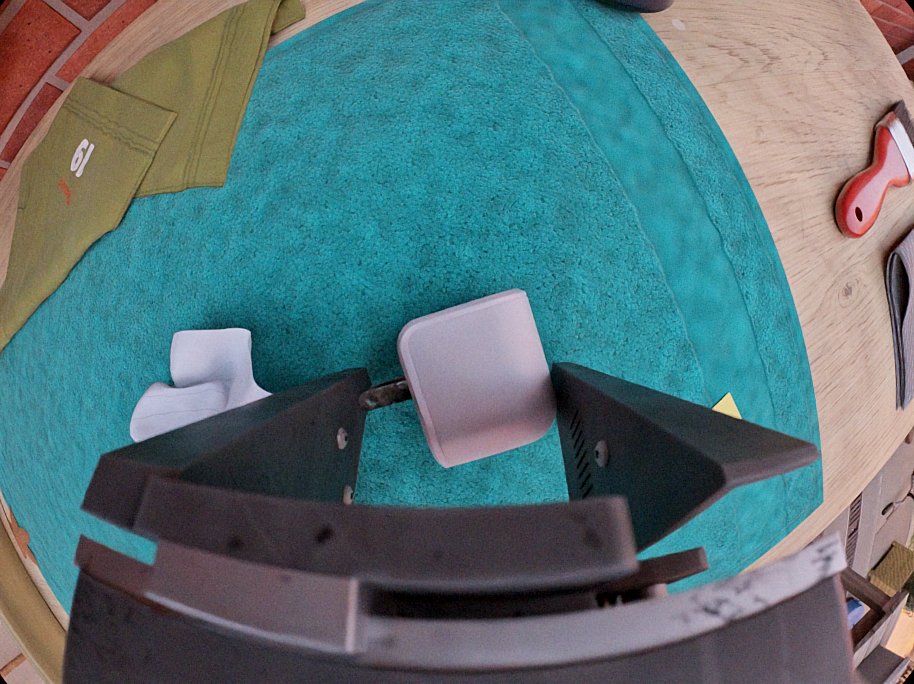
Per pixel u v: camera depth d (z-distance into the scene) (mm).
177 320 144
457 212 138
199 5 136
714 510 142
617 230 136
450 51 133
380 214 138
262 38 130
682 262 136
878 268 134
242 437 54
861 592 480
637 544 56
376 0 132
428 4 131
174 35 138
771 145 134
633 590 51
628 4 113
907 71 589
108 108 132
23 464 157
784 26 125
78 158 138
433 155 136
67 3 82
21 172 137
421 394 111
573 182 136
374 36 133
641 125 133
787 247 137
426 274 139
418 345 110
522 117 134
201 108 135
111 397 148
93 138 136
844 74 124
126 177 134
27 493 159
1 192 148
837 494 144
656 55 130
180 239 141
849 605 974
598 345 139
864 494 1015
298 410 76
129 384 147
